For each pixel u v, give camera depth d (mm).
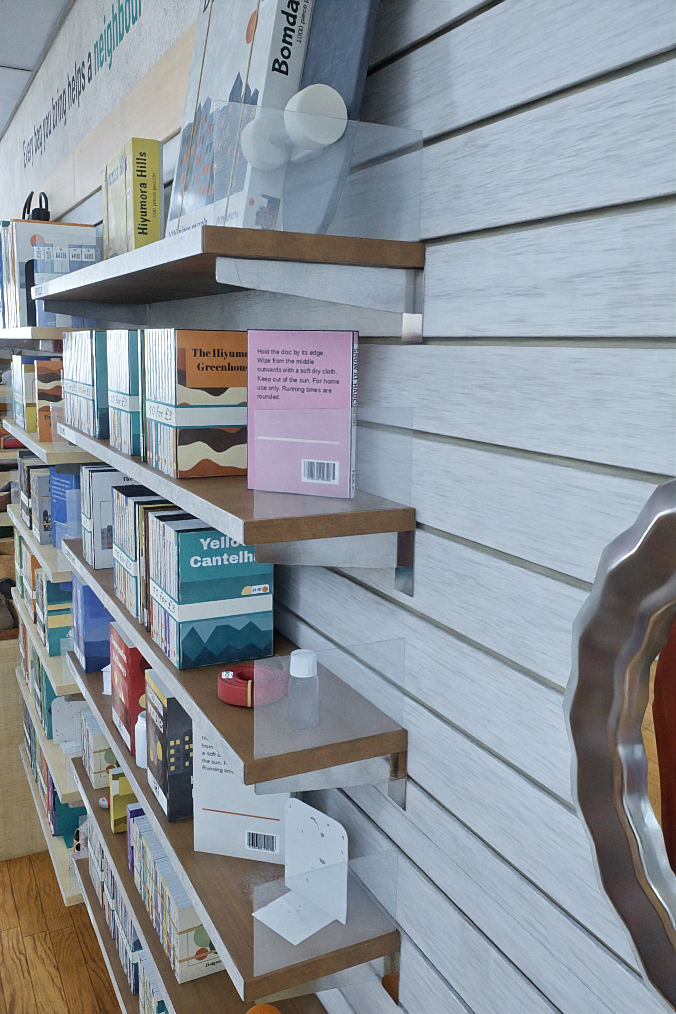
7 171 4083
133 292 1467
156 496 1386
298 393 995
